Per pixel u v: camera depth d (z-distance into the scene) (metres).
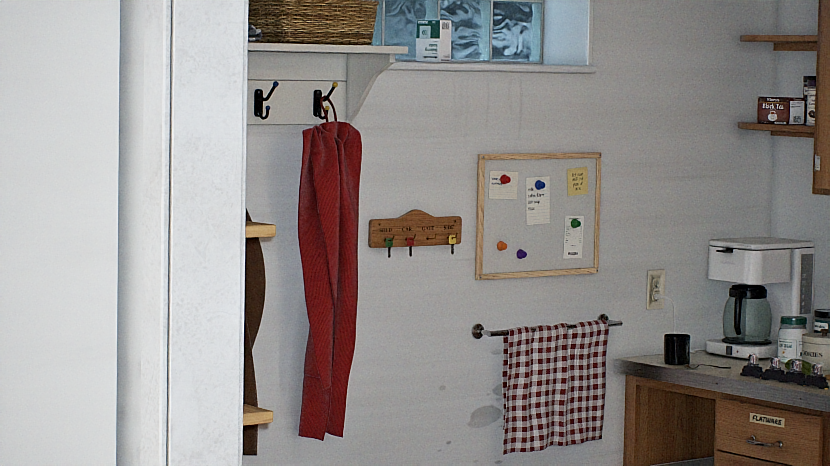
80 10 3.128
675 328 6.076
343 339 5.364
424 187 5.579
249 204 5.245
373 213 5.483
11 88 3.068
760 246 6.019
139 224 3.188
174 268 3.121
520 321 5.820
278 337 5.328
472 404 5.736
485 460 5.780
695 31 6.152
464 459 5.734
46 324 3.132
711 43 6.196
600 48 5.927
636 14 6.002
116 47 3.170
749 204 6.345
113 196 3.186
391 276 5.534
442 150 5.607
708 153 6.222
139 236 3.190
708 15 6.179
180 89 3.104
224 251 3.172
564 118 5.864
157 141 3.112
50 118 3.111
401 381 5.580
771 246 6.045
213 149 3.147
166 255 3.118
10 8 3.058
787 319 6.000
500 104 5.718
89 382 3.184
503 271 5.753
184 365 3.144
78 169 3.146
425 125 5.566
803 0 6.277
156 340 3.133
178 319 3.131
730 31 6.241
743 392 5.650
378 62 5.264
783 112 6.046
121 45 3.213
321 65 5.323
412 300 5.583
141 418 3.175
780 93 6.362
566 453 5.962
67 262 3.146
